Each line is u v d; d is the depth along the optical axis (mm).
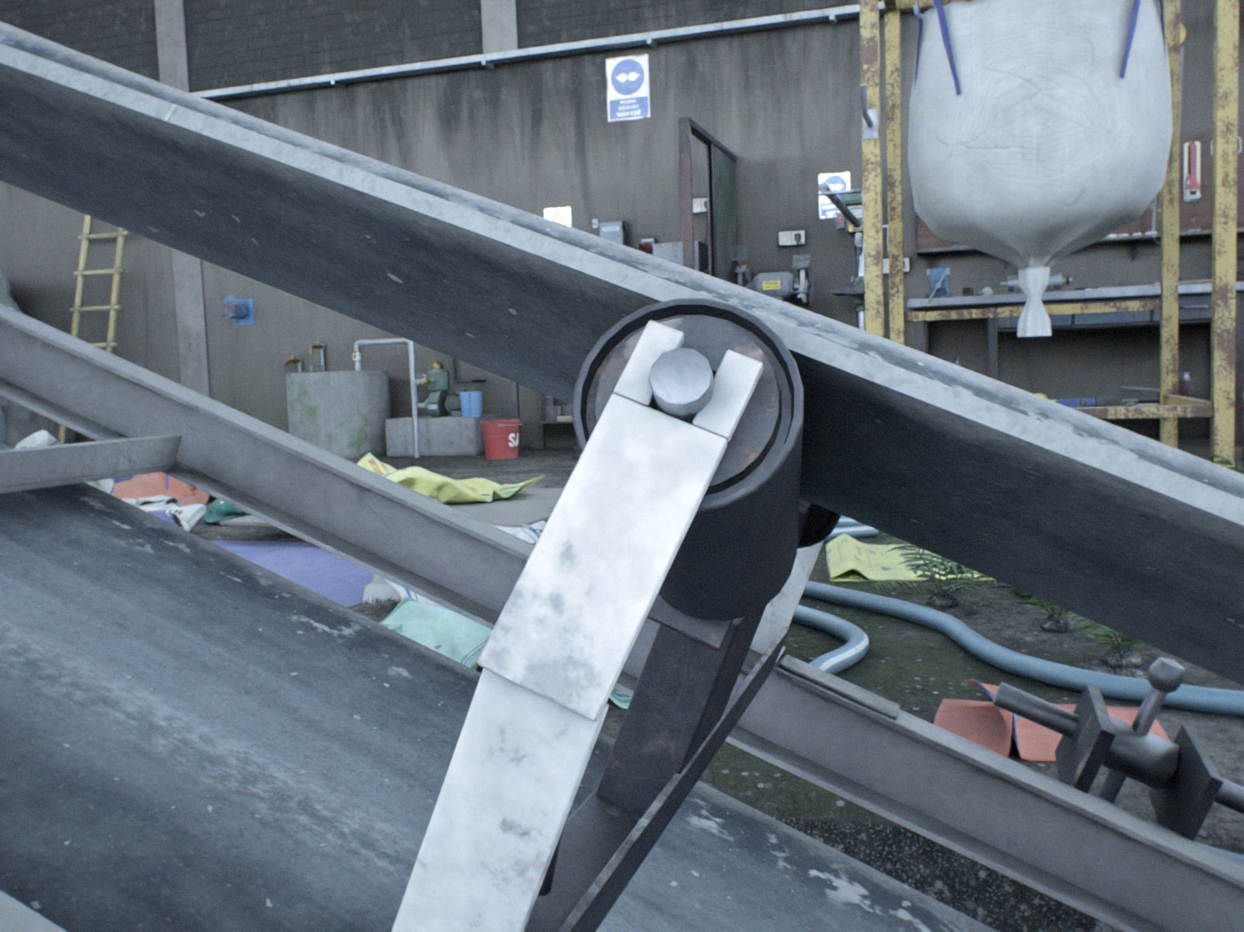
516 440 7154
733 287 849
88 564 913
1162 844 874
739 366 353
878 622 2238
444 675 942
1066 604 509
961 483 426
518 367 557
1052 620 2065
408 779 766
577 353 494
